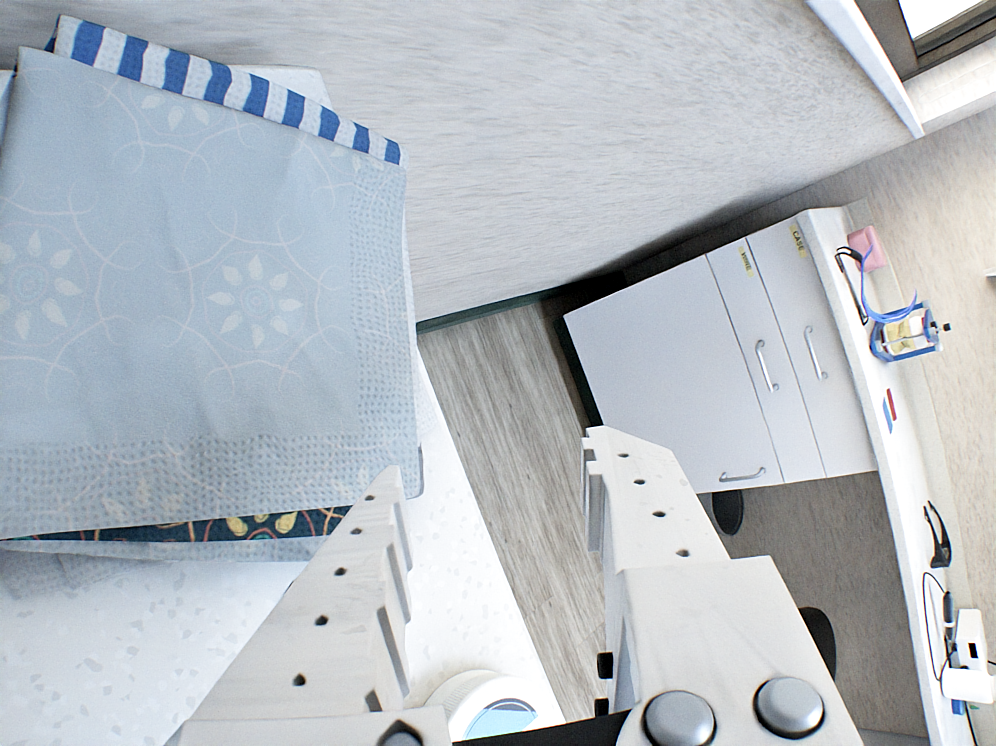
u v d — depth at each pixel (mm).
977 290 1005
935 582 1079
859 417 979
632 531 77
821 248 938
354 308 163
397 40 230
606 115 410
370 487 98
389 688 68
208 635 128
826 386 1016
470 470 1287
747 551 1635
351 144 177
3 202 96
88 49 113
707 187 841
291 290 151
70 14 134
